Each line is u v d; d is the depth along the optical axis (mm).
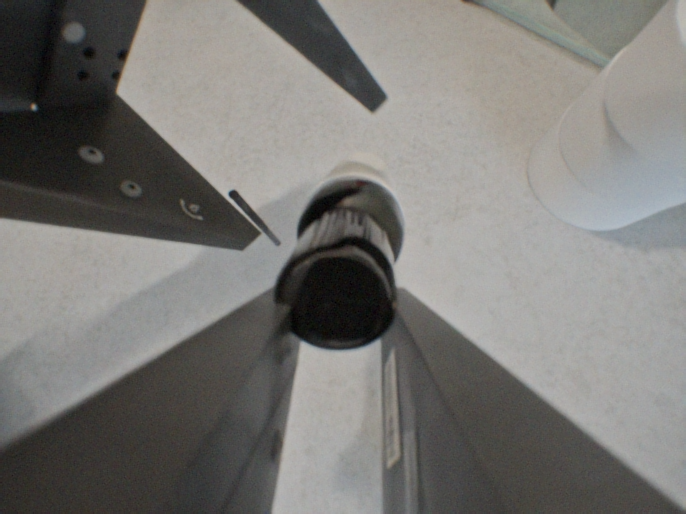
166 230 107
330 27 68
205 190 124
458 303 353
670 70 206
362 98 84
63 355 370
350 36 464
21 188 79
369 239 70
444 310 352
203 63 470
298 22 65
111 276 392
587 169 297
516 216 375
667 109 215
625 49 258
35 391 361
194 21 494
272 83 452
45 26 81
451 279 361
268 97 446
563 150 318
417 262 369
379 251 70
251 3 60
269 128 432
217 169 421
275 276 377
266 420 54
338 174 112
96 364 365
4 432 352
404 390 59
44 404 357
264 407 51
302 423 333
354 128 422
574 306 344
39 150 87
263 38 475
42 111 94
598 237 361
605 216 329
